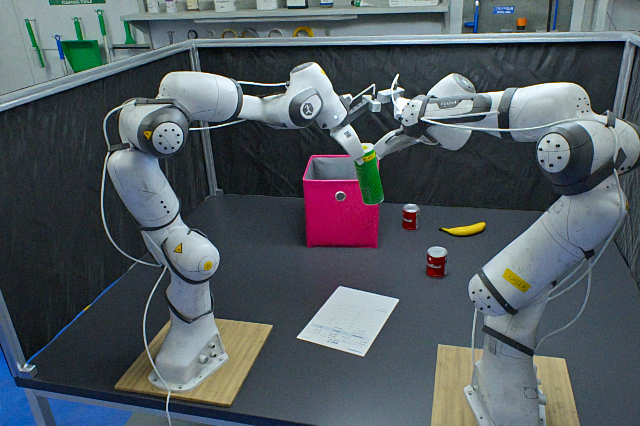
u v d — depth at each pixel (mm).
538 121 1022
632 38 1858
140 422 1996
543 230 1032
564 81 2026
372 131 2294
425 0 2606
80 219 1712
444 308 1667
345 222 2000
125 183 1183
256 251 2059
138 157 1181
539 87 1035
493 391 1214
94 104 1743
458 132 1274
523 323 1183
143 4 3134
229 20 2856
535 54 2011
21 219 1478
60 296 1644
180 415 1388
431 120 1204
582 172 916
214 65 2341
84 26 3322
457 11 2763
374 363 1455
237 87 1267
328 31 2913
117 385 1408
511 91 1086
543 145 945
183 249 1279
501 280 1084
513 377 1212
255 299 1762
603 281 1760
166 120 1123
